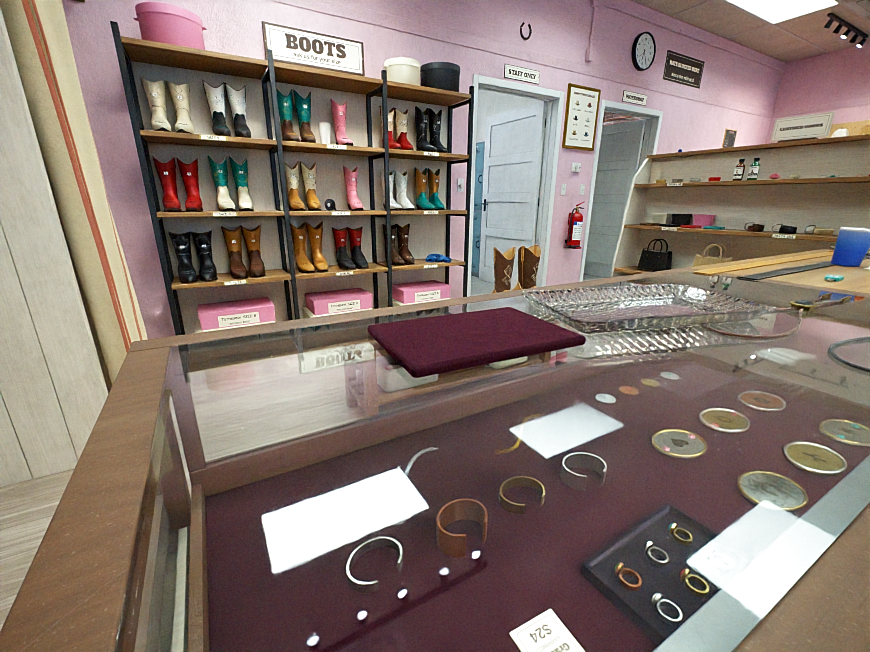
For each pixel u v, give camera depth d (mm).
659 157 3113
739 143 5783
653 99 4622
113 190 2440
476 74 3429
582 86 4015
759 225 2596
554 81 3857
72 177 1422
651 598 389
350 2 2800
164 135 2220
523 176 4473
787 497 520
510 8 3414
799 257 1187
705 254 2975
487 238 5211
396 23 2987
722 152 2772
